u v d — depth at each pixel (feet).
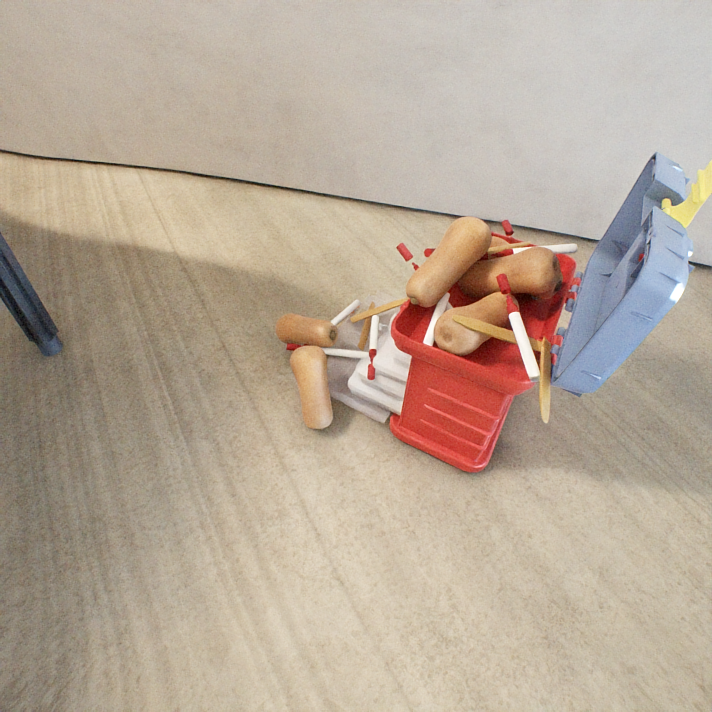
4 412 2.322
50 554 1.832
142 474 2.119
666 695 1.579
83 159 4.345
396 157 3.517
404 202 3.780
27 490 2.026
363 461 2.195
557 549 1.922
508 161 3.301
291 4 2.883
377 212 3.815
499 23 2.653
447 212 3.740
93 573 1.792
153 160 4.150
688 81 2.622
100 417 2.330
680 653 1.656
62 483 2.064
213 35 3.161
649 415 2.425
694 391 2.548
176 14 3.111
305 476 2.134
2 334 2.722
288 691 1.540
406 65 3.004
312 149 3.659
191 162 4.061
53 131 4.176
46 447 2.191
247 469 2.152
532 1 2.531
